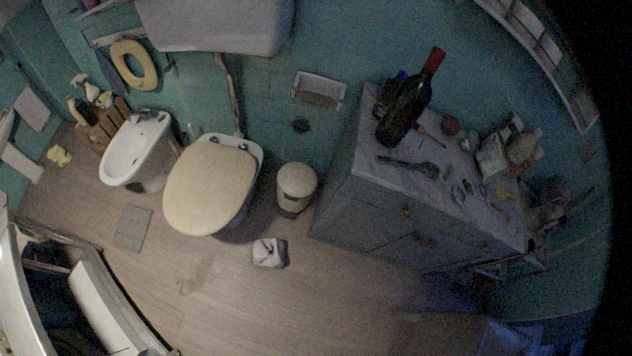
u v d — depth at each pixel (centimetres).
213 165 90.0
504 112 36.5
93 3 35.1
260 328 107.3
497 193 44.7
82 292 87.5
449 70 39.9
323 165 116.5
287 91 77.7
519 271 73.9
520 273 72.3
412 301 109.1
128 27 57.1
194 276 117.1
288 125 96.7
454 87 43.7
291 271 118.1
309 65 63.0
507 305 75.0
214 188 86.3
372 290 113.0
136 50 64.4
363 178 50.5
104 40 62.0
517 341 32.7
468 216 42.5
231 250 122.4
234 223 123.8
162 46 51.2
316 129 92.6
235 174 88.4
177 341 103.4
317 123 88.8
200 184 87.0
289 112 88.5
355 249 109.2
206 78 82.4
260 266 119.2
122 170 112.6
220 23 40.8
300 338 105.0
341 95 65.1
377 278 115.4
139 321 94.6
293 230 126.2
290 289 114.7
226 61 62.3
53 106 143.3
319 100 66.6
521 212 42.4
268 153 124.9
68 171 145.2
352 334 104.6
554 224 32.2
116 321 84.0
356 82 62.2
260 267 119.1
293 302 112.2
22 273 39.3
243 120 103.8
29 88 98.1
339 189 60.1
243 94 86.5
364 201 60.4
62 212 131.0
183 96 97.8
